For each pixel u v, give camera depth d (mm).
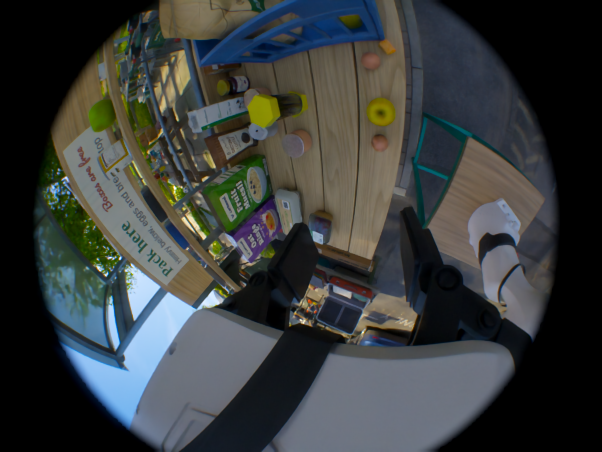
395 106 248
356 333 5150
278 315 73
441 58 279
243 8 76
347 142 385
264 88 359
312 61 259
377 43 155
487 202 202
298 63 276
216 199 463
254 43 157
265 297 61
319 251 2236
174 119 1548
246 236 630
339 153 422
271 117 282
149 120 2576
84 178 122
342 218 590
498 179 150
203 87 331
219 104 332
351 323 1662
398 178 1057
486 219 197
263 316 54
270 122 300
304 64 273
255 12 92
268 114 280
